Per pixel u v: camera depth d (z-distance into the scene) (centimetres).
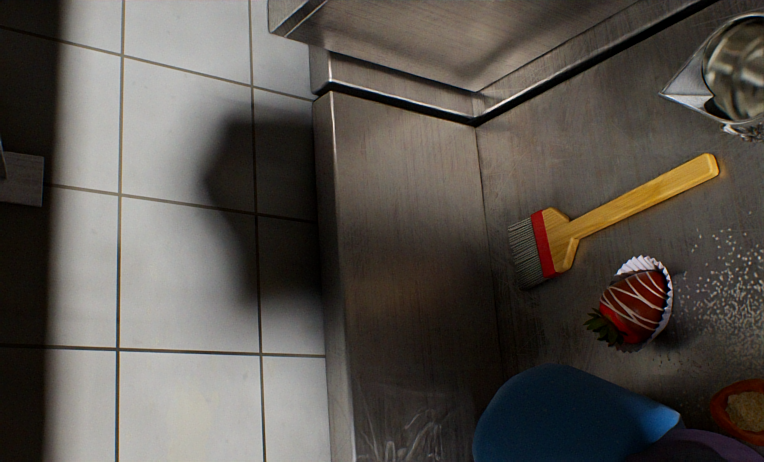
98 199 53.4
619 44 61.4
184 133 58.5
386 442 58.0
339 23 60.1
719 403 49.1
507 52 66.1
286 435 56.9
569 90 64.3
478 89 72.1
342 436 57.3
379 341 60.0
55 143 52.6
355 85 65.3
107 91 55.8
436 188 67.6
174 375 53.3
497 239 68.8
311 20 59.4
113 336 51.6
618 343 53.2
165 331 53.7
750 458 9.2
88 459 48.7
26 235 50.0
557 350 62.4
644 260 55.2
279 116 63.8
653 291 53.5
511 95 69.4
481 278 67.9
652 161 57.6
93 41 56.1
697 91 49.2
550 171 65.0
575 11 60.7
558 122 64.9
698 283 53.7
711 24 55.0
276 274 59.9
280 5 59.8
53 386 48.6
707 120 54.5
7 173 49.8
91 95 55.0
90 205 53.0
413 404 60.3
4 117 51.1
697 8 57.1
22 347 48.2
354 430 56.7
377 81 66.8
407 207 65.1
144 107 57.1
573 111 63.8
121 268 53.1
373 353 59.4
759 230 50.8
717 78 49.5
